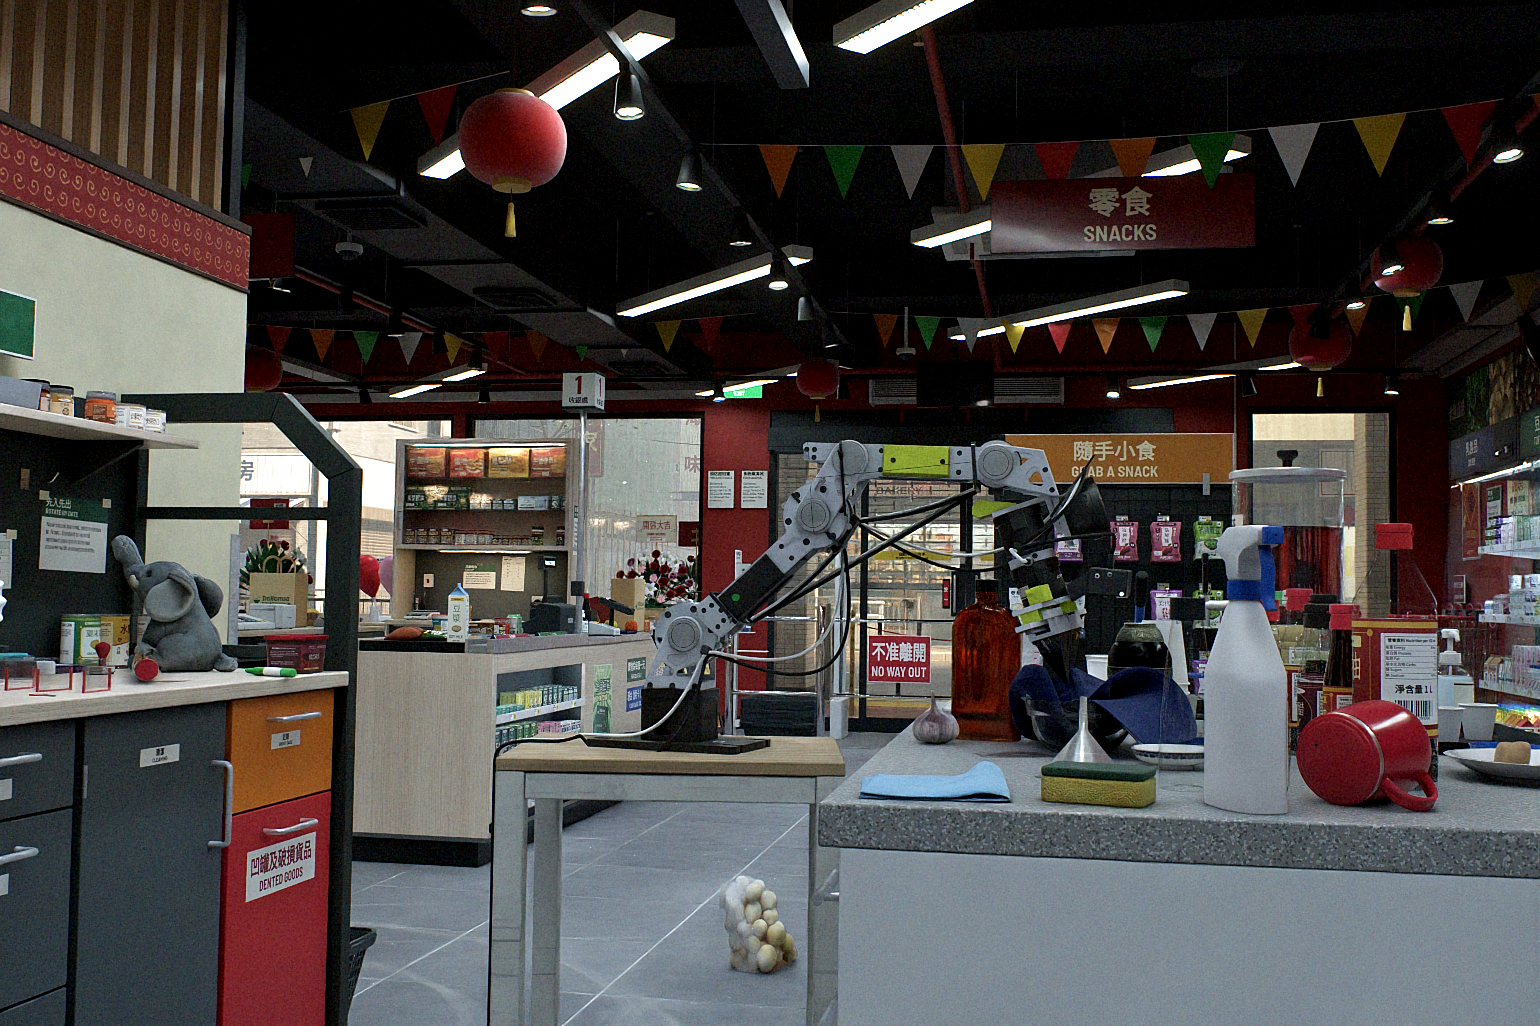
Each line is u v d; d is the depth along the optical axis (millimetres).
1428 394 11302
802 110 6710
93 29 3159
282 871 2847
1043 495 1901
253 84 4785
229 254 3652
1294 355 8395
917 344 12066
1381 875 1257
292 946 2886
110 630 3010
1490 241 8672
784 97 6539
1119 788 1347
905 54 5176
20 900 2118
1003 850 1318
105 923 2311
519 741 1965
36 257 2954
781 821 7140
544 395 12593
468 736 5822
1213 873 1283
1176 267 9005
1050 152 5386
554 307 8172
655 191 6761
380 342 12959
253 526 10750
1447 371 11048
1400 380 11346
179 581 2913
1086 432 11673
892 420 12100
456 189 6427
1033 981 1306
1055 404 11830
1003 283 9198
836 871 1590
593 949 4495
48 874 2178
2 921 2081
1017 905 1313
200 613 2953
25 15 2974
